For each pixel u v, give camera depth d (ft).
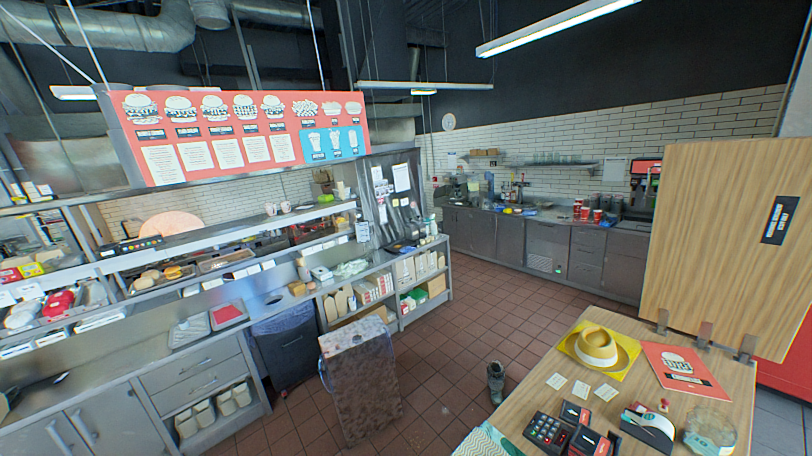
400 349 9.181
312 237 8.836
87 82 10.977
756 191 3.255
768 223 3.295
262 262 7.793
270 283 7.938
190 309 6.844
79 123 8.252
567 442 3.228
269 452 6.491
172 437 6.128
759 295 3.638
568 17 6.701
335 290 8.545
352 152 8.811
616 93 10.046
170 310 6.596
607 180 11.017
